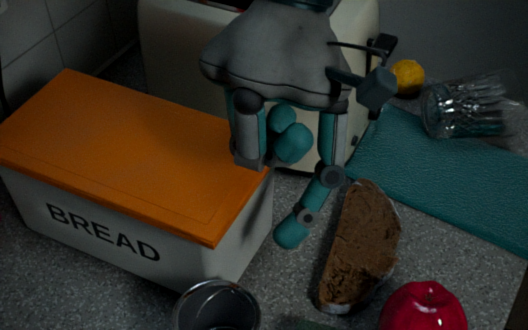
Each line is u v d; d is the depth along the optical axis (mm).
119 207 596
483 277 689
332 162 549
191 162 628
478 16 1384
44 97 699
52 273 700
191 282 645
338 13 691
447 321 562
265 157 529
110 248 675
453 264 701
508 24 1362
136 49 976
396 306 580
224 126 663
